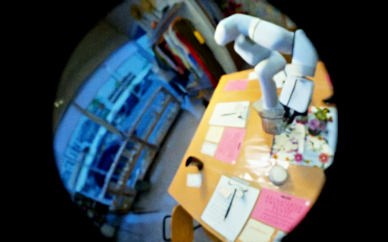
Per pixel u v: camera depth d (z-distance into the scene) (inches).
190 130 85.30
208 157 26.11
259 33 7.43
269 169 15.16
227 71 74.26
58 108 38.94
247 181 16.63
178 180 27.86
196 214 18.50
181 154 76.37
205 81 97.75
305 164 10.77
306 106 7.11
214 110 34.50
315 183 8.03
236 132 24.63
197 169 26.10
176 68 68.68
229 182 18.76
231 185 18.12
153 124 91.08
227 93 35.03
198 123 83.52
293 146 13.84
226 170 20.99
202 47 53.47
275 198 11.56
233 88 34.25
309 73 5.60
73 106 50.12
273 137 17.61
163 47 54.50
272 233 8.15
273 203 11.28
